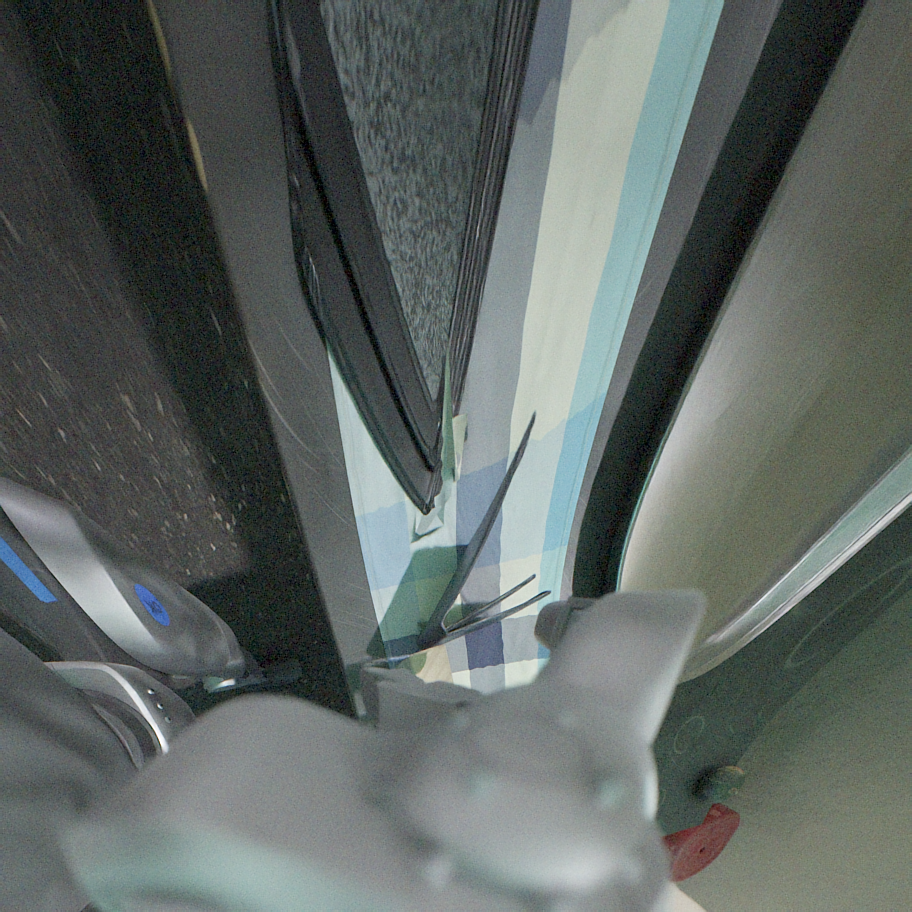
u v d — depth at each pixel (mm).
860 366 211
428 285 153
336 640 236
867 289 198
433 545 198
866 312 201
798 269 186
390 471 175
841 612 302
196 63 139
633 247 168
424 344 158
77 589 199
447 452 172
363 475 174
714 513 223
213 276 450
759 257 180
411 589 216
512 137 151
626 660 52
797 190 177
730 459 211
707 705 337
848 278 193
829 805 641
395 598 220
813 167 176
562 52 151
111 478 500
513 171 154
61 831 126
